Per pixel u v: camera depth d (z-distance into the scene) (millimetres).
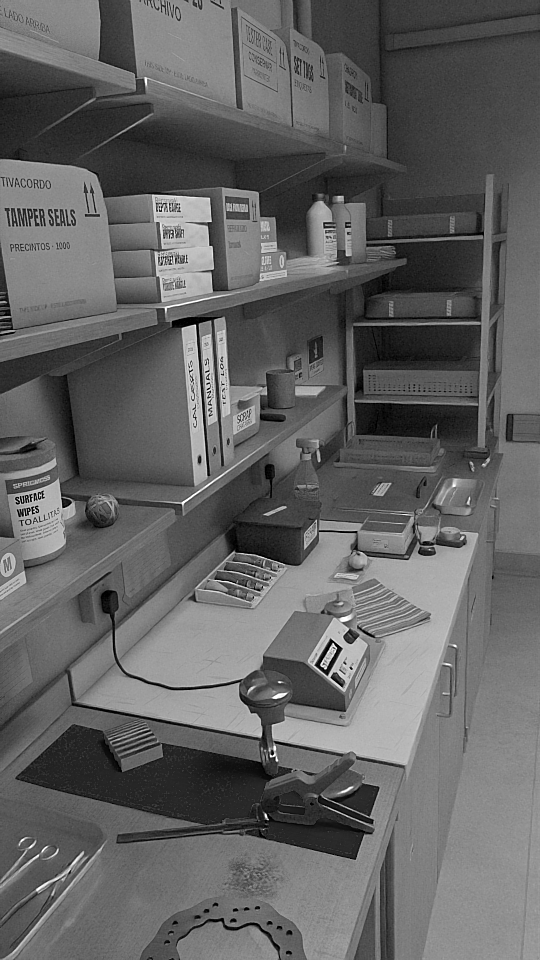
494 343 3924
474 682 2839
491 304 3796
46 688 1511
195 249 1478
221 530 2283
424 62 3663
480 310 3249
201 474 1484
